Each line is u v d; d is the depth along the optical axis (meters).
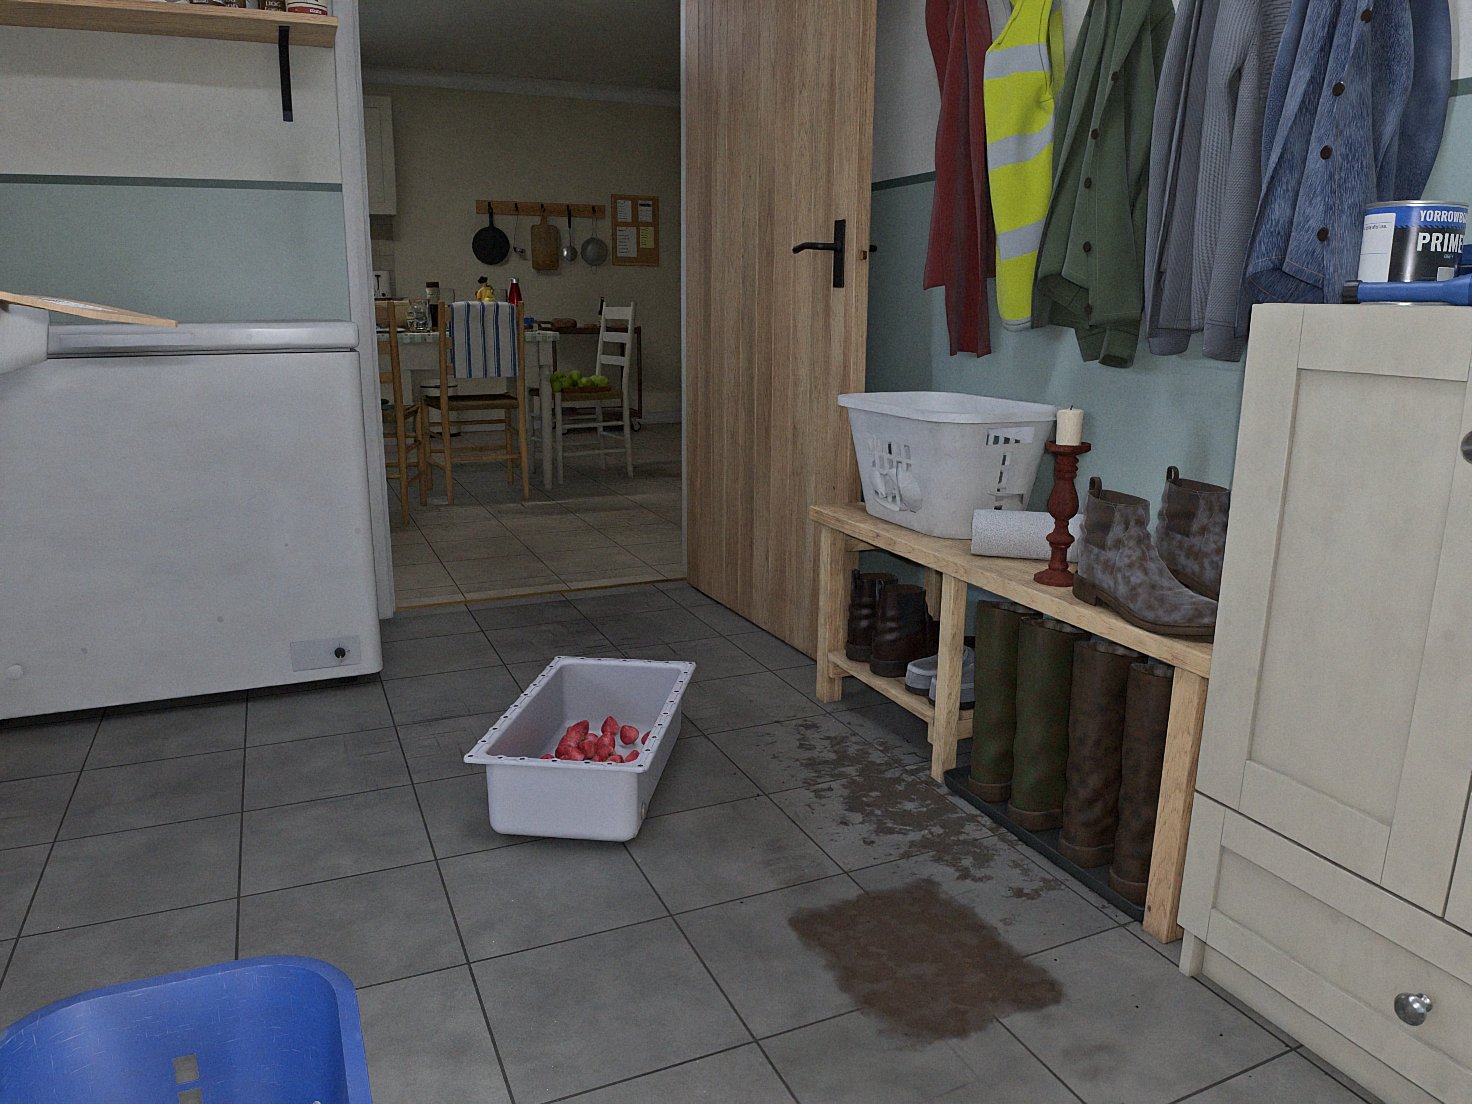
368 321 2.767
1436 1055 1.044
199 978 0.977
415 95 6.682
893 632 2.151
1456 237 1.121
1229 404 1.695
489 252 7.037
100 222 2.466
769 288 2.649
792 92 2.449
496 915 1.522
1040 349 2.109
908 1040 1.266
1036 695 1.715
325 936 1.461
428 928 1.486
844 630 2.488
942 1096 1.173
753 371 2.775
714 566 3.131
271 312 2.672
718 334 2.948
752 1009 1.323
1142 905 1.551
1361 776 1.113
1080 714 1.610
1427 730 1.032
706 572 3.190
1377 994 1.112
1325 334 1.099
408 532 4.075
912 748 2.122
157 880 1.591
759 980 1.381
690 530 3.271
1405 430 1.035
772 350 2.667
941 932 1.490
